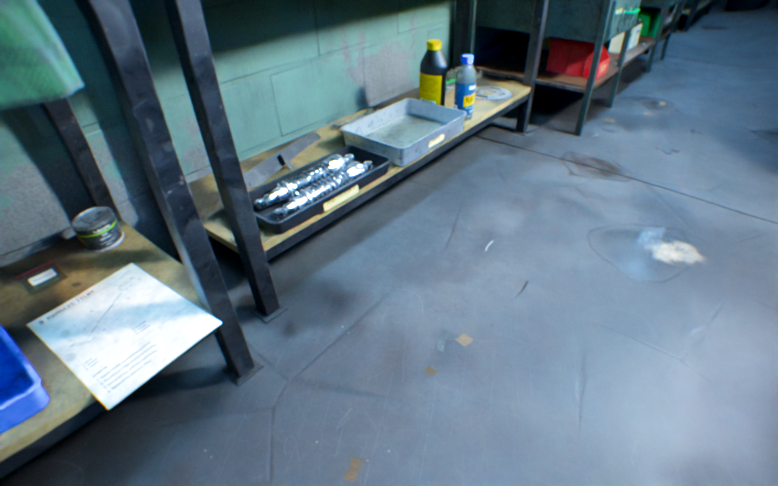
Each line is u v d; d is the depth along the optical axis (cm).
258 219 94.4
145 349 68.9
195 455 75.2
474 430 78.8
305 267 116.3
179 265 86.0
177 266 85.8
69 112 82.2
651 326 98.2
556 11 165.5
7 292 80.0
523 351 93.0
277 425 79.9
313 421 80.5
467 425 79.5
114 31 47.5
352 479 71.8
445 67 139.3
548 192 146.9
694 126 194.7
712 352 91.7
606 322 99.4
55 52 36.6
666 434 77.1
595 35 161.3
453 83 172.1
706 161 165.7
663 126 193.8
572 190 147.8
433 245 123.7
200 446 76.6
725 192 146.6
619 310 102.4
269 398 84.5
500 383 86.6
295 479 72.1
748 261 116.3
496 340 95.4
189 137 111.4
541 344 94.5
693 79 256.1
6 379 64.0
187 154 112.7
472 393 84.8
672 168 160.6
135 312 75.5
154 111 54.8
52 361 66.8
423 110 145.9
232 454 75.5
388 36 155.9
